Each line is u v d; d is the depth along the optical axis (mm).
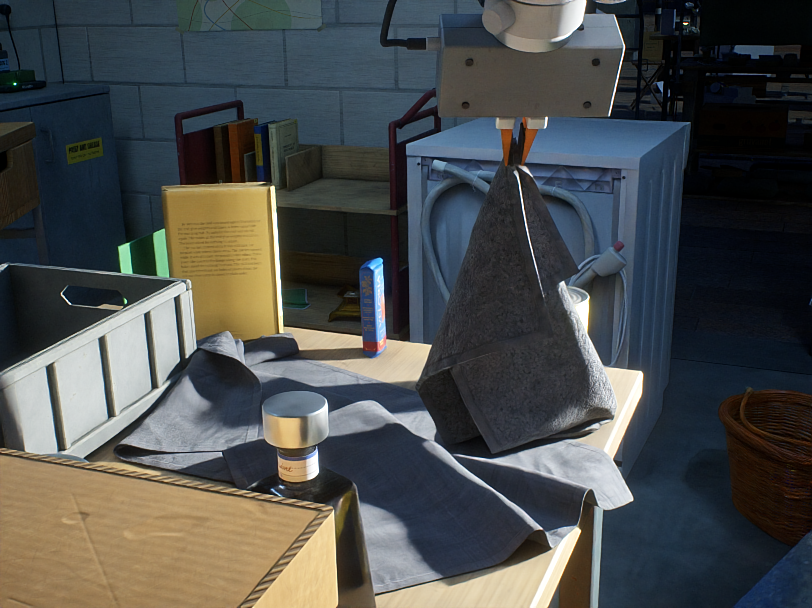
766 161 6436
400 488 856
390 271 3602
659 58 9593
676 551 2310
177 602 424
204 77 3843
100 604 424
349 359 1167
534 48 737
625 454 2594
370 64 3565
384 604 710
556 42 738
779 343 3580
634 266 2406
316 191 3364
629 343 2465
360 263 3639
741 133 6104
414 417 1007
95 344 941
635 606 2112
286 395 620
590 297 2458
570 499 810
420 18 3443
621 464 2586
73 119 3584
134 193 4142
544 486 825
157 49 3886
